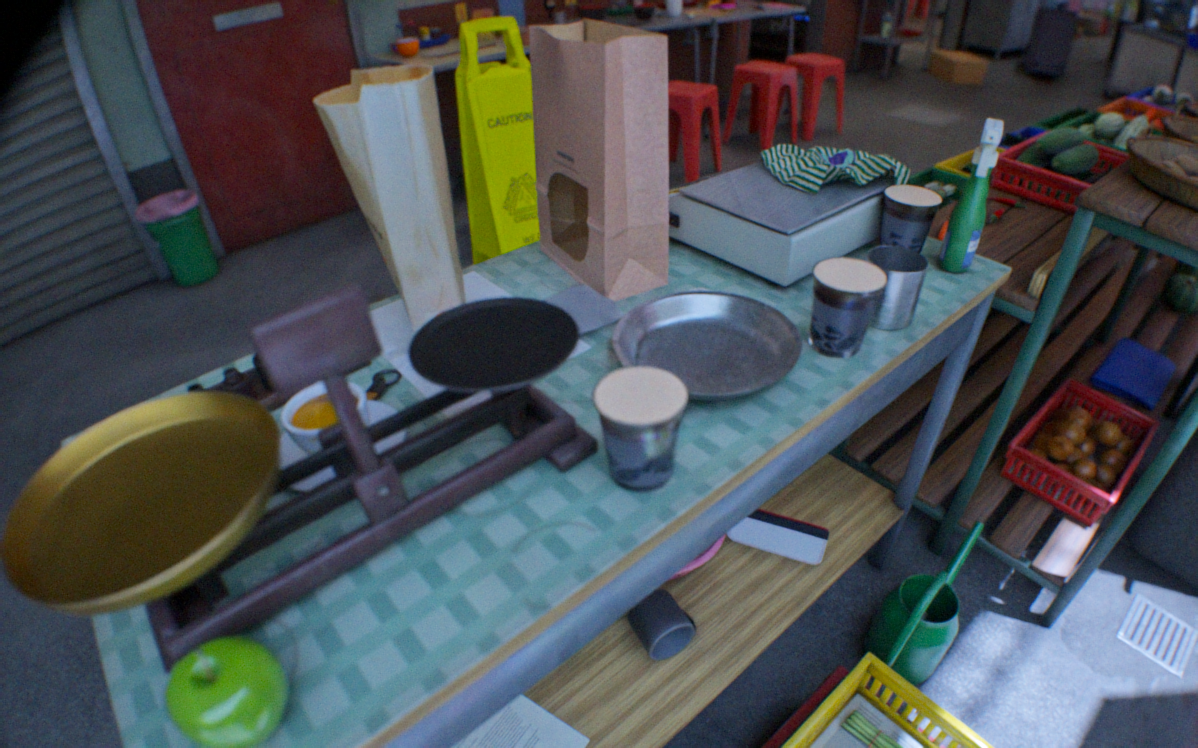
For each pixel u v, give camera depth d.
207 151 2.616
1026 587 1.426
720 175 0.997
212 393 0.484
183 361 2.211
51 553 0.393
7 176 2.094
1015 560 1.336
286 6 2.524
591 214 0.837
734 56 4.522
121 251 2.573
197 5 2.281
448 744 0.553
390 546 0.573
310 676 0.477
